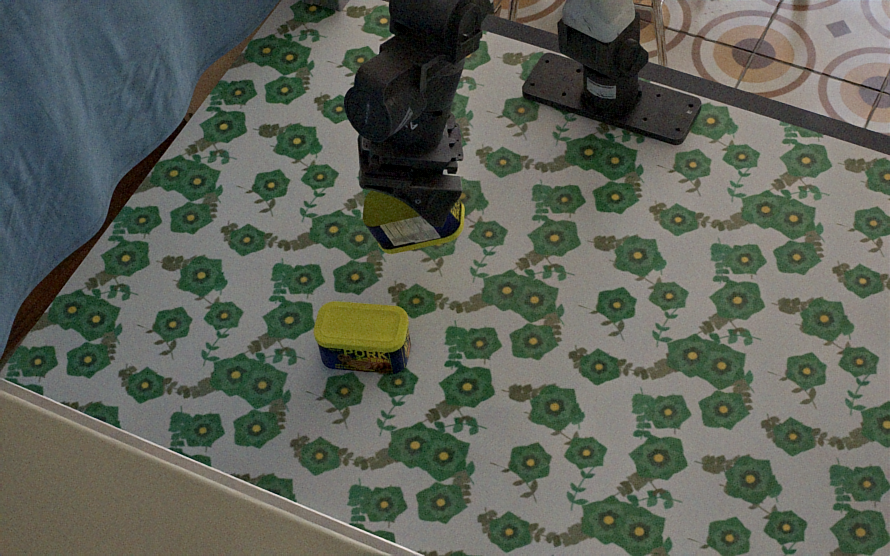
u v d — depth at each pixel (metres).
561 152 2.041
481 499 1.776
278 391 1.874
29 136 1.859
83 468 0.415
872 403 1.805
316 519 0.973
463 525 1.760
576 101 2.073
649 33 3.416
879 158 1.999
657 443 1.798
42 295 3.081
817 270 1.912
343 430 1.838
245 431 1.847
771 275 1.913
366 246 1.982
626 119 2.050
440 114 1.731
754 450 1.784
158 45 2.014
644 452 1.793
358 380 1.874
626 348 1.871
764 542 1.720
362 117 1.669
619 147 2.039
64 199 1.953
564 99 2.076
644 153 2.031
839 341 1.854
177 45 2.066
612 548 1.731
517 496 1.775
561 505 1.764
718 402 1.822
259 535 0.401
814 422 1.798
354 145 2.073
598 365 1.861
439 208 1.818
